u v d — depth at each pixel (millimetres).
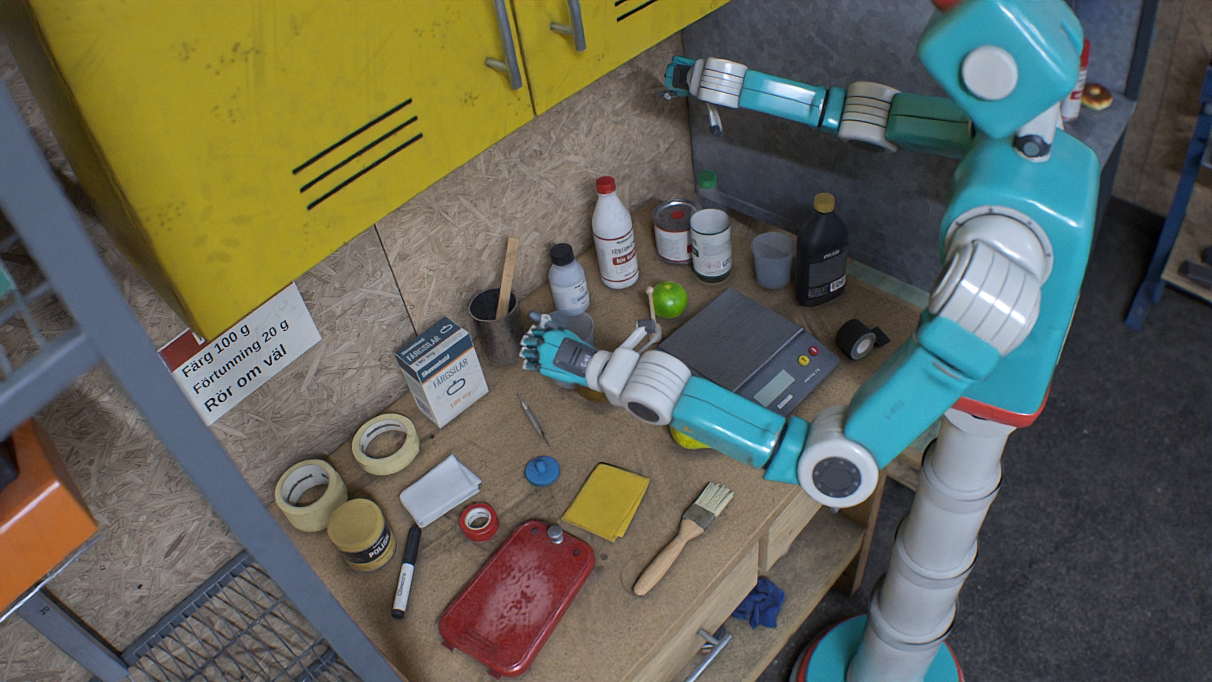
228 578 1195
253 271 726
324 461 1207
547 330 913
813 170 1457
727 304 1324
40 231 360
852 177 1401
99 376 933
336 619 652
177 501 1096
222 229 684
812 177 1470
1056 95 606
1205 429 2022
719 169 1634
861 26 1196
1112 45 1718
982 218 708
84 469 961
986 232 693
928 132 932
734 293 1339
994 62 607
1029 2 600
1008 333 655
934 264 1381
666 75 1175
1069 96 1666
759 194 1596
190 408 472
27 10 494
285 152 699
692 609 1024
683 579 1042
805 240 1264
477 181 1279
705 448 1184
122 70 556
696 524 1082
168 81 589
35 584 956
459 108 823
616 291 1448
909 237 1387
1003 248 686
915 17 1118
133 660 1107
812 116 1035
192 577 1167
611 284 1445
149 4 549
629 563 1071
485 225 1332
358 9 688
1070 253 687
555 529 1082
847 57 1252
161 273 676
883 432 756
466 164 1247
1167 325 2318
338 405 1259
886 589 1295
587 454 1209
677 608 1014
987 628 1779
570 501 1155
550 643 1005
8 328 816
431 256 1275
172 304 741
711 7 1048
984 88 628
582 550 1077
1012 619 1780
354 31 695
